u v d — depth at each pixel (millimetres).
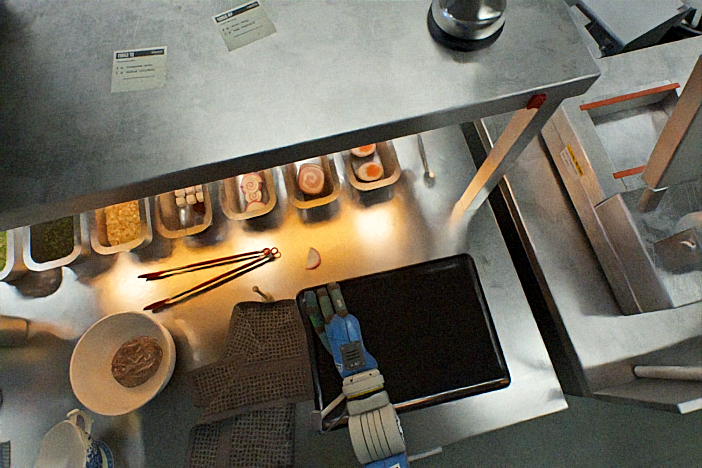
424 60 421
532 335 747
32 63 424
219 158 389
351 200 829
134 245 735
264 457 680
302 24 436
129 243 737
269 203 758
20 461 691
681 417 1484
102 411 643
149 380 713
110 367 718
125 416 711
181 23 438
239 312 746
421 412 709
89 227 808
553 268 784
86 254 778
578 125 758
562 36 429
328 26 435
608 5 1418
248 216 751
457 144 865
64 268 790
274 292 774
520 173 844
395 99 408
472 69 418
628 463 1440
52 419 710
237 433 690
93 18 441
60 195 379
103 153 392
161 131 399
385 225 812
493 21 399
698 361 731
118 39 432
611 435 1468
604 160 736
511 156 602
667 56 929
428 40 429
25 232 744
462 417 707
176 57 425
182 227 811
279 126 399
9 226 398
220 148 393
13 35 435
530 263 823
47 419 710
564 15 438
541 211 819
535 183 837
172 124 401
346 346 588
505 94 409
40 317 763
